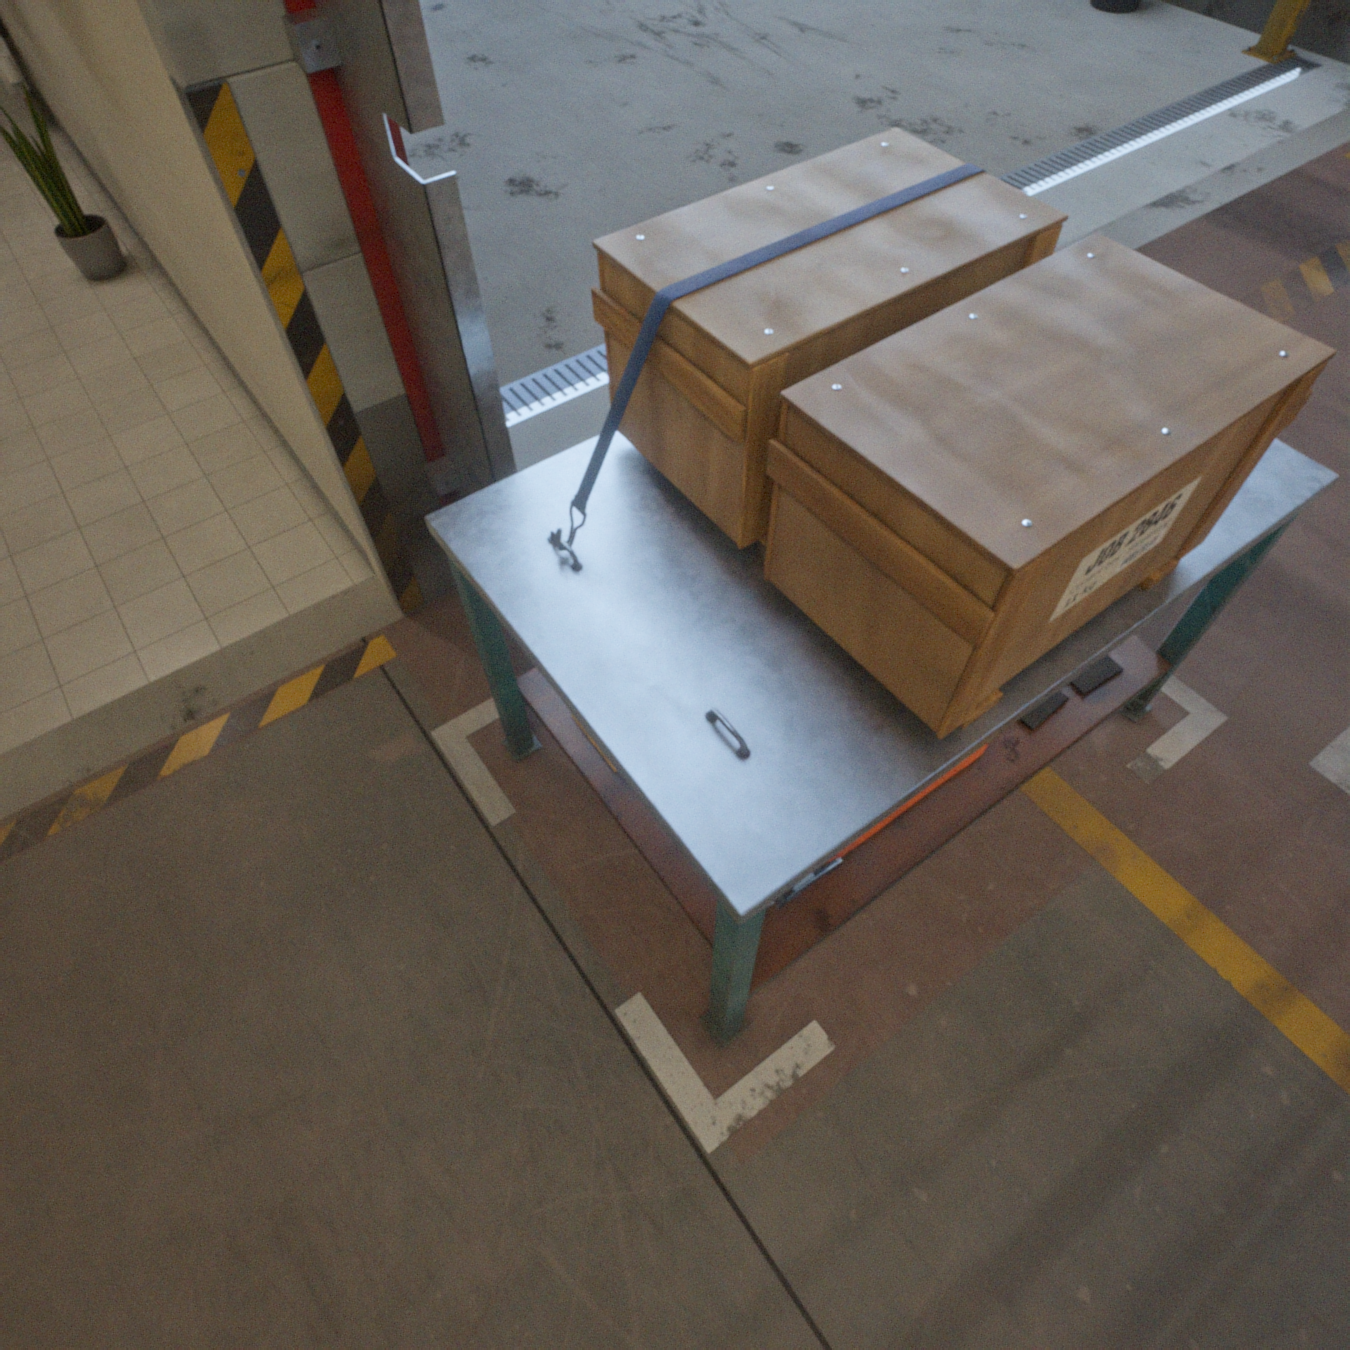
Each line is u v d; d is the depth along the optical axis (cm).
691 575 111.9
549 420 223.5
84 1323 115.7
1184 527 102.5
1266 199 286.1
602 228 279.0
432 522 117.9
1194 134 313.7
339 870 152.6
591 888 150.3
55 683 176.6
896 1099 130.6
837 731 98.0
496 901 149.0
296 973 142.2
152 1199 123.9
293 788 162.1
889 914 147.1
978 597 78.3
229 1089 132.2
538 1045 135.5
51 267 268.4
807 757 96.1
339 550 197.5
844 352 98.0
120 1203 123.6
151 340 245.5
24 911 148.7
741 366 91.4
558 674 103.0
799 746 96.9
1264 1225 120.9
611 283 105.3
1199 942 143.8
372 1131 128.7
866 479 82.8
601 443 105.2
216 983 141.4
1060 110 326.1
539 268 265.6
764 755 96.3
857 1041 135.4
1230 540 114.6
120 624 185.4
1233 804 158.5
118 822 158.4
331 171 119.9
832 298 95.2
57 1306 116.8
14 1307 116.8
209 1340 114.5
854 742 97.2
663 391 107.9
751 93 337.2
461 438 148.7
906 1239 120.3
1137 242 271.3
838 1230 121.0
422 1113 130.0
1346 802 158.6
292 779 163.2
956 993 139.5
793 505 95.2
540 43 367.9
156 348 243.3
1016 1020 137.0
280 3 104.4
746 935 96.8
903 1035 135.8
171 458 216.3
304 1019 138.0
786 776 94.7
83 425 224.0
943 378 86.8
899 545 81.2
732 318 93.1
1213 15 376.4
